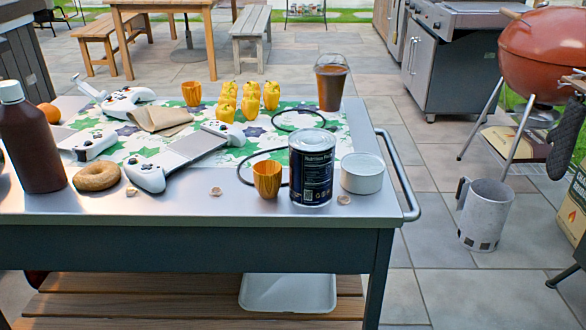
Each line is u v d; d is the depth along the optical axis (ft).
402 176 2.998
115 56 14.985
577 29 5.660
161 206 2.353
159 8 11.590
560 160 5.395
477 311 5.226
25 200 2.398
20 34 7.506
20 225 2.383
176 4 11.529
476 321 5.095
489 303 5.336
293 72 13.440
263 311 3.201
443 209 7.077
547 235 6.496
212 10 22.681
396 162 3.174
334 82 3.326
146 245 2.456
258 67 13.094
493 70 9.200
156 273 3.624
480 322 5.082
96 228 2.389
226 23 19.812
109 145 2.896
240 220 2.304
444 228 6.638
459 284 5.616
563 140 5.340
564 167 5.345
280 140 3.060
